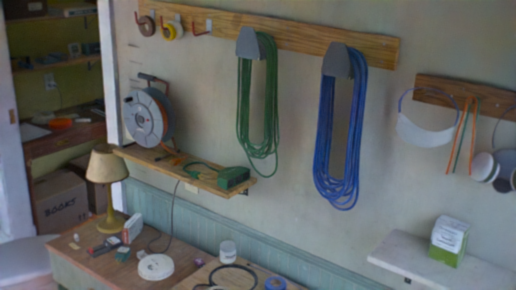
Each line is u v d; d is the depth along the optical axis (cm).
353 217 166.9
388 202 157.8
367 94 151.9
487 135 135.0
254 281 183.5
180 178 185.7
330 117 158.0
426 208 150.9
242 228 196.2
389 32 142.8
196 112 195.7
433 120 142.4
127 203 238.2
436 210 149.3
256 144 174.1
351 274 171.8
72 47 360.1
